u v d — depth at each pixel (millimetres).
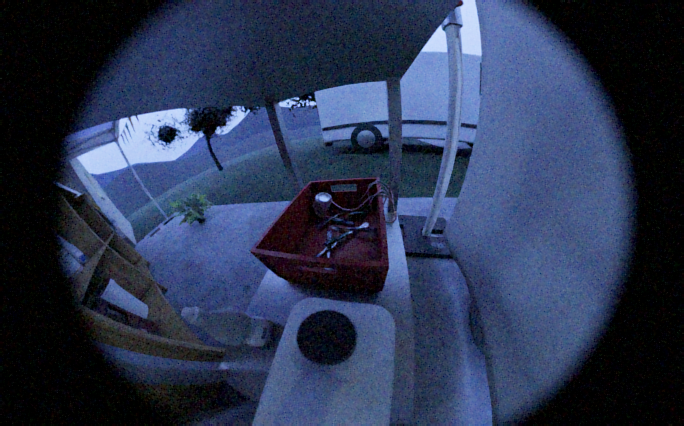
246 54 88
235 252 723
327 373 61
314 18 57
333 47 122
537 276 105
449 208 825
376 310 118
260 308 280
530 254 132
